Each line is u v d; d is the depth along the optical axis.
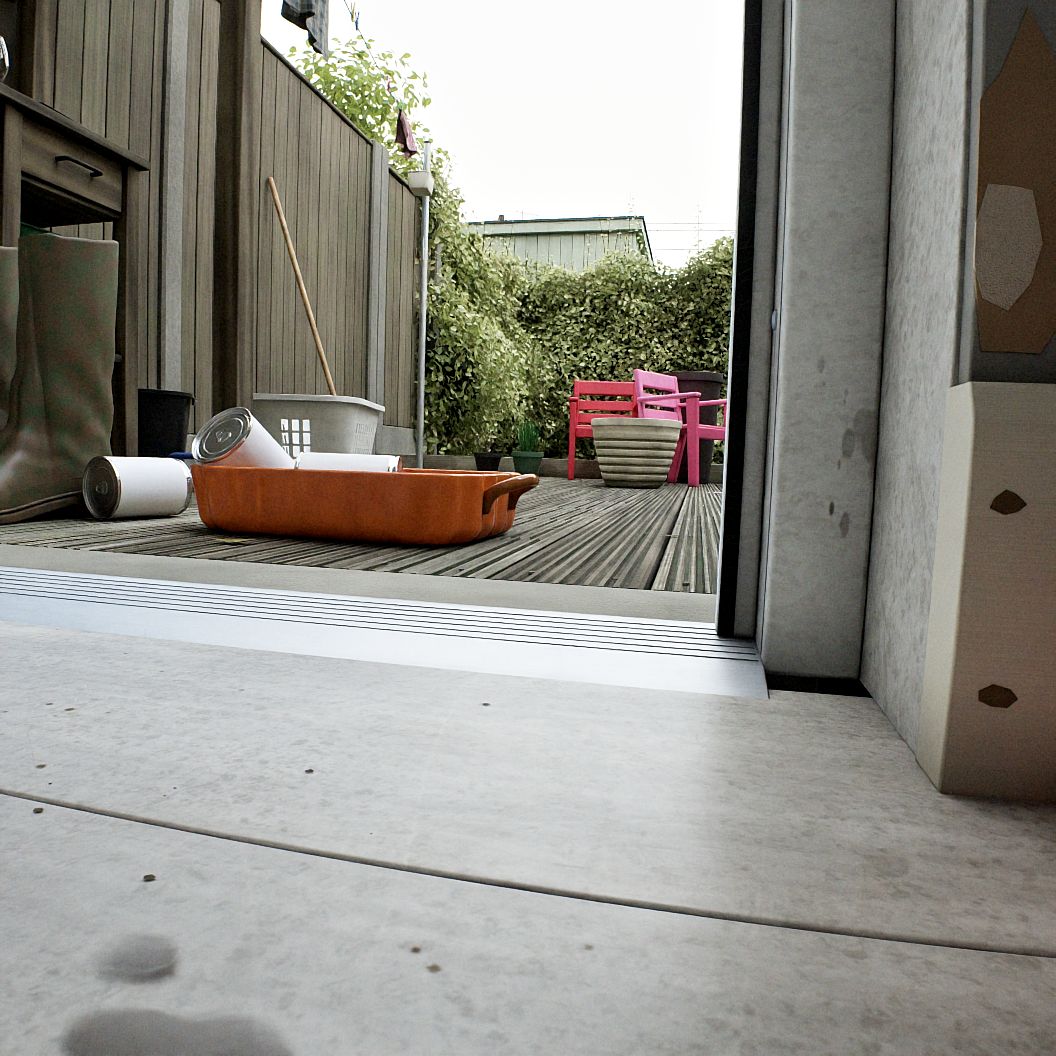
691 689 0.305
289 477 0.780
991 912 0.151
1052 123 0.201
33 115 1.451
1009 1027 0.117
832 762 0.232
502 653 0.341
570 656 0.338
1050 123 0.201
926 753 0.223
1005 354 0.210
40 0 1.828
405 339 4.736
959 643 0.205
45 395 0.904
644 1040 0.116
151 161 2.420
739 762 0.231
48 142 1.504
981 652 0.204
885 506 0.295
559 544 0.830
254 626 0.373
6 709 0.251
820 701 0.294
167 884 0.154
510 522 0.886
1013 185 0.205
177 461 1.007
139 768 0.210
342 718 0.259
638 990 0.128
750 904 0.154
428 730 0.251
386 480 0.745
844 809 0.199
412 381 4.882
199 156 2.656
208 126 2.690
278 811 0.189
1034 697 0.202
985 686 0.205
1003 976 0.130
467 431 5.381
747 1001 0.125
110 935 0.135
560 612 0.449
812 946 0.140
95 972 0.125
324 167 3.550
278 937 0.138
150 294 2.468
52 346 0.903
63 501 0.925
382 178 4.151
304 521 0.778
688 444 3.142
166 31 2.419
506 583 0.559
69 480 0.936
